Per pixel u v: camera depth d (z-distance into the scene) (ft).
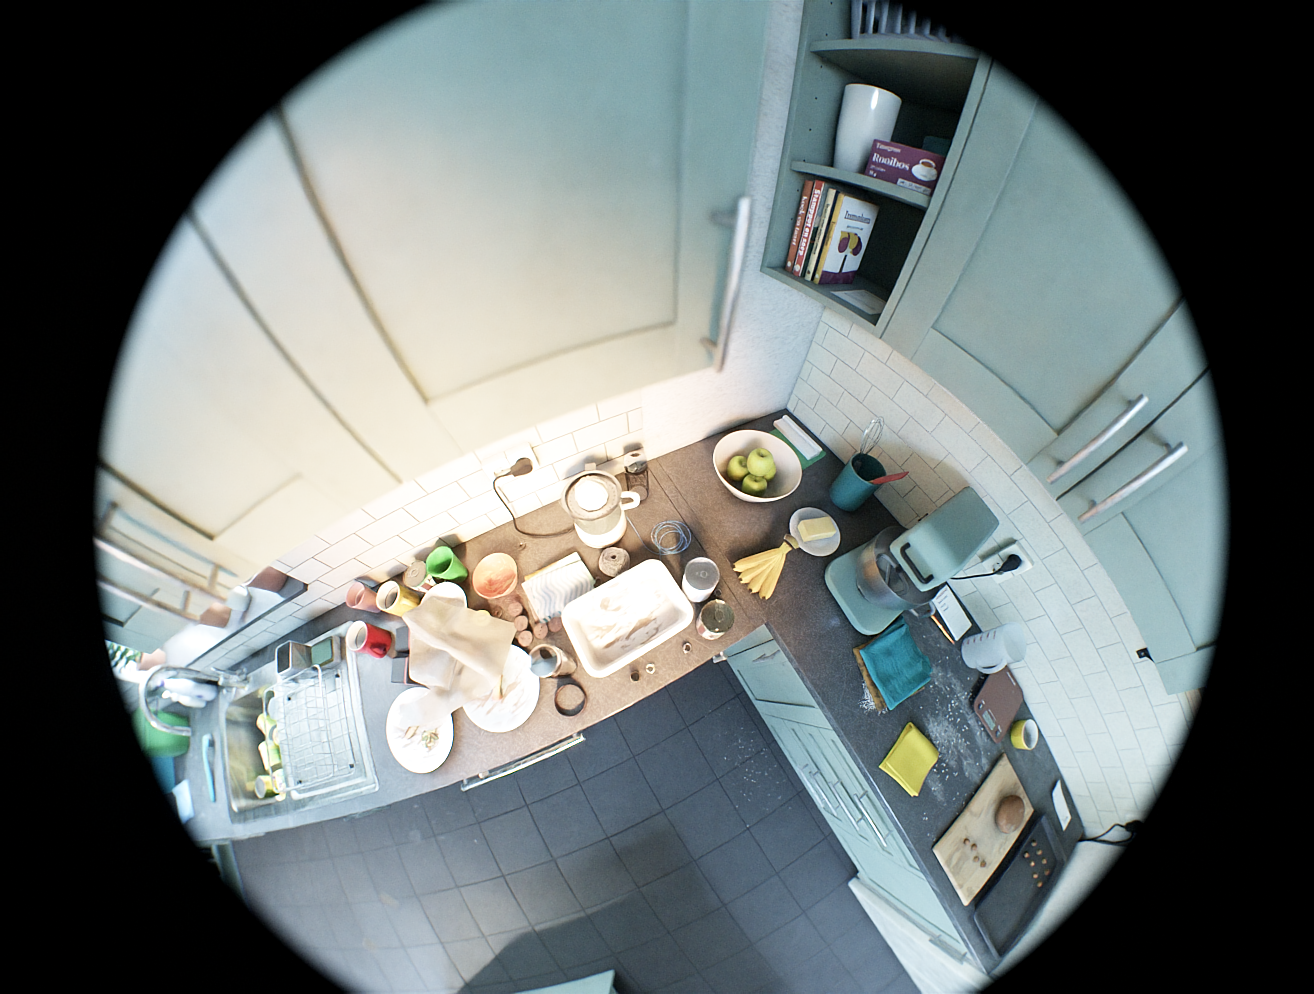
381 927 1.896
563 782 3.864
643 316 0.883
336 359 0.487
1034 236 0.530
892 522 2.886
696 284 0.842
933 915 1.255
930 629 2.294
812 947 2.275
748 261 1.857
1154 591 0.466
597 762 4.056
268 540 0.637
